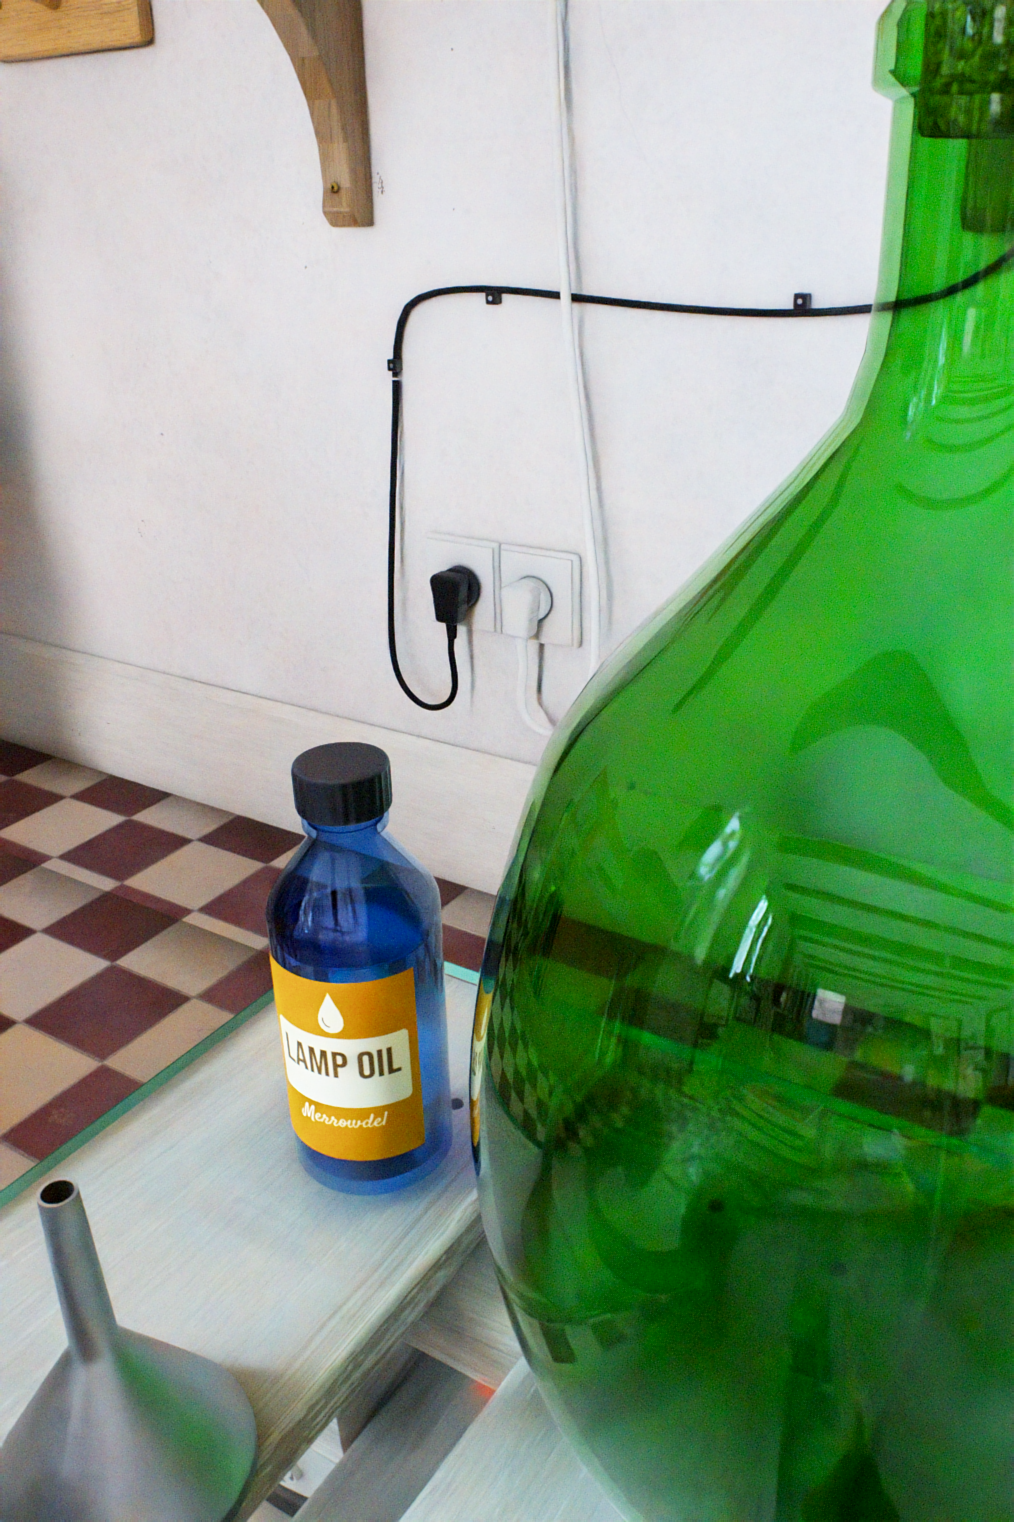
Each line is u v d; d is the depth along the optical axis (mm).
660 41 828
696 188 853
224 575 1242
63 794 1400
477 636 1101
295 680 1244
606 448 965
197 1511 308
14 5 1087
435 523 1080
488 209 942
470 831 1172
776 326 860
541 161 905
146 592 1315
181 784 1379
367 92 958
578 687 1064
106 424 1252
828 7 767
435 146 945
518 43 880
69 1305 296
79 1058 975
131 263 1154
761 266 850
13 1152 880
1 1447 328
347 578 1157
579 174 894
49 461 1320
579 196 900
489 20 885
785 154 814
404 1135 410
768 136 815
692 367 904
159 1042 992
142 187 1113
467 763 1150
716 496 932
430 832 1200
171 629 1315
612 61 850
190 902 1184
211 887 1209
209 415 1173
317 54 907
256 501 1182
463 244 964
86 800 1384
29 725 1495
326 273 1042
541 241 929
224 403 1157
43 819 1344
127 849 1280
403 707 1180
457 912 1160
